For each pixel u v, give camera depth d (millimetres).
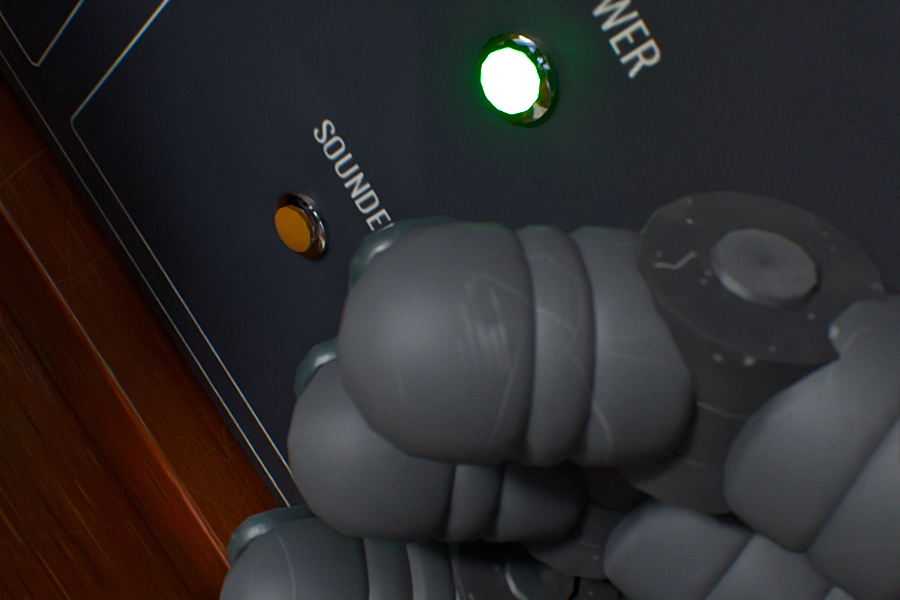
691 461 60
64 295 231
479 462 59
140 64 197
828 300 57
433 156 160
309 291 195
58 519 242
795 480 54
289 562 77
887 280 123
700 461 60
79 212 239
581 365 55
